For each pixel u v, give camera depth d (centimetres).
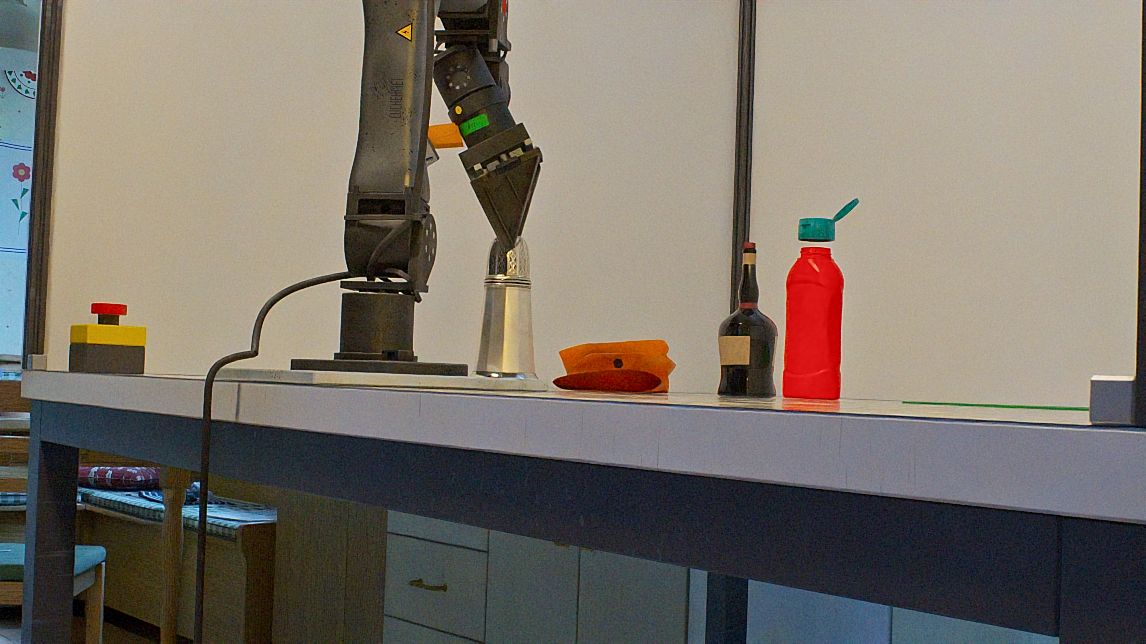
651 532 75.5
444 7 148.4
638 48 226.0
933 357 203.2
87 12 178.3
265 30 191.5
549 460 83.4
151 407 135.3
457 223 207.6
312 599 394.2
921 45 207.8
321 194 195.8
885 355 210.6
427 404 93.1
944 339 201.8
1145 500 51.2
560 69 217.8
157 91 183.3
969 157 199.8
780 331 228.8
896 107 211.2
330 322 196.4
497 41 150.9
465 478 90.8
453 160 207.3
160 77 183.5
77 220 177.5
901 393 207.7
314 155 195.3
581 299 219.5
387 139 124.8
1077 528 54.6
